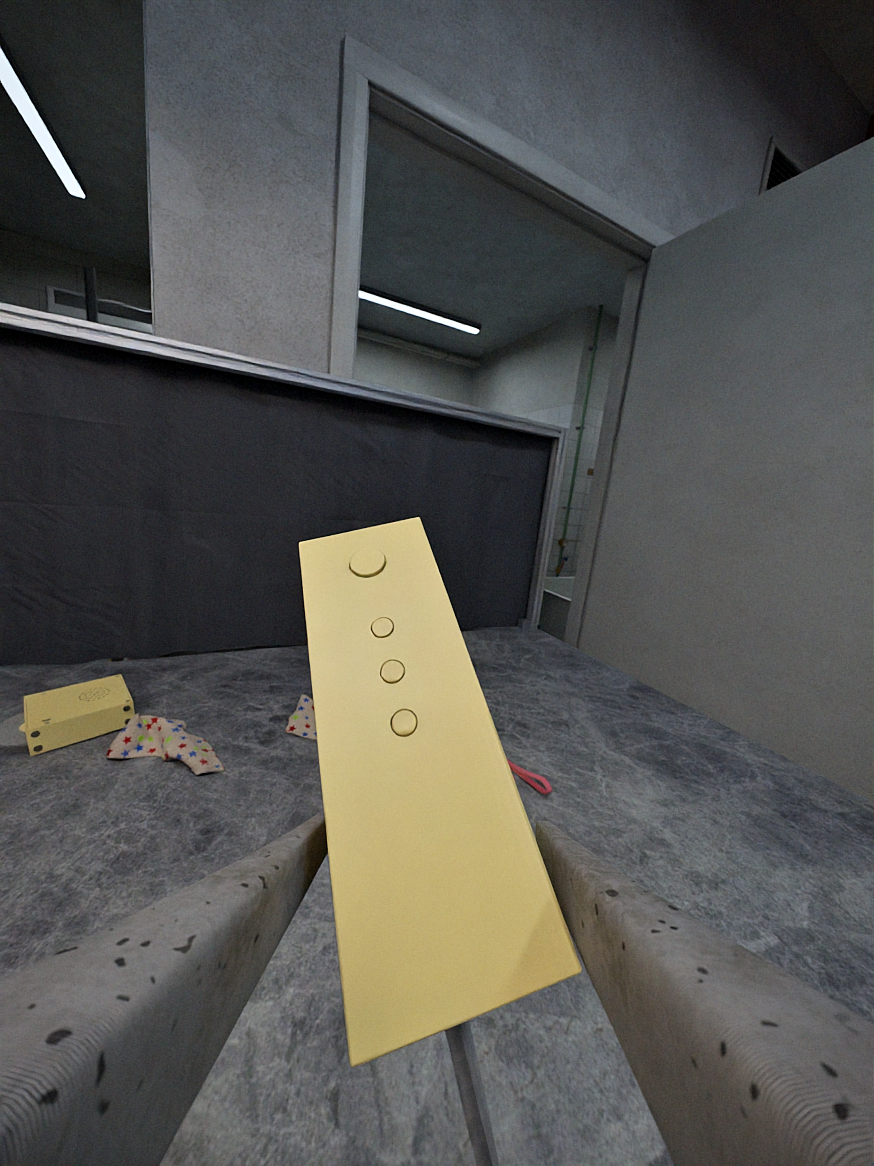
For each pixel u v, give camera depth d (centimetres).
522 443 110.4
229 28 67.5
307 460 85.9
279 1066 25.9
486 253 266.3
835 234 81.8
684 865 44.4
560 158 99.3
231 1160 22.0
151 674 73.6
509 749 62.3
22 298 302.0
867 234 77.6
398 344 425.7
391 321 391.6
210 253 73.7
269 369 75.5
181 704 65.2
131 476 72.0
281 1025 27.9
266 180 74.8
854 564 80.4
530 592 122.2
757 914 39.4
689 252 108.3
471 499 107.0
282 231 77.8
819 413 84.8
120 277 324.0
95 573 73.7
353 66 75.6
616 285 288.2
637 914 5.3
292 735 60.3
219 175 71.6
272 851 7.1
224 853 40.4
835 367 82.4
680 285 110.7
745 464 97.4
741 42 115.5
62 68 163.5
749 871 44.3
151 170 67.5
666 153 112.9
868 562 78.5
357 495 93.8
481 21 84.3
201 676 74.8
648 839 47.5
